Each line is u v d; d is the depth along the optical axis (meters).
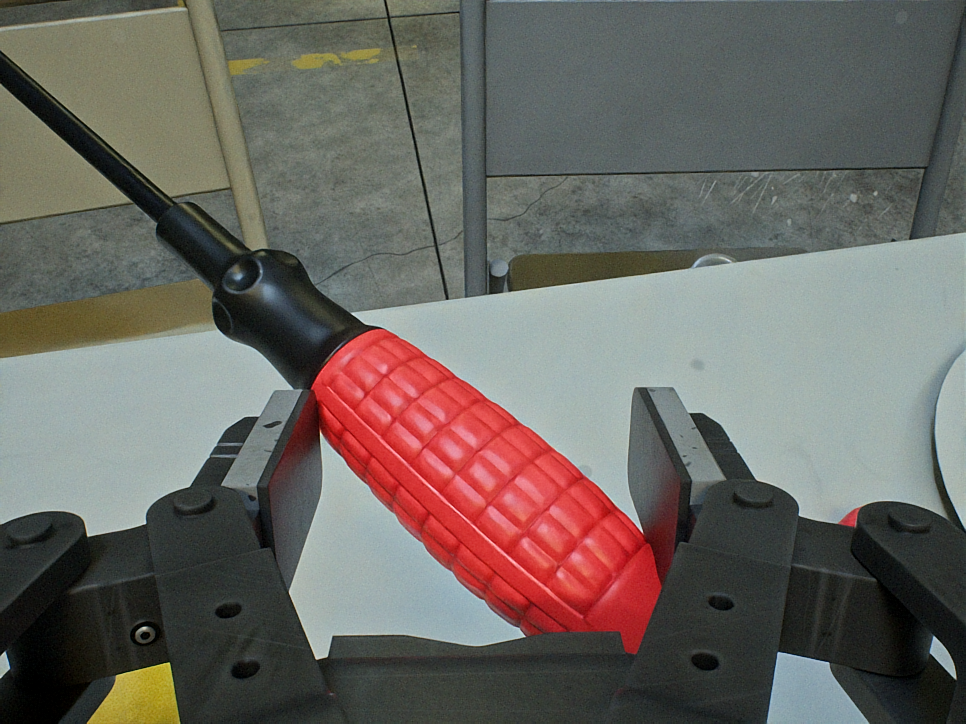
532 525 0.133
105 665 0.105
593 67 0.709
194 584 0.085
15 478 0.425
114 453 0.435
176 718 0.335
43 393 0.453
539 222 1.545
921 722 0.100
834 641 0.107
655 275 0.522
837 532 0.112
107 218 1.501
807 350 0.493
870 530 0.104
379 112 1.696
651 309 0.505
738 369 0.483
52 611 0.100
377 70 1.771
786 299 0.515
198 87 0.680
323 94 1.719
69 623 0.101
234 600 0.083
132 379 0.461
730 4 0.697
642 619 0.129
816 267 0.531
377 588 0.401
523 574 0.132
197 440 0.442
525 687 0.080
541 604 0.131
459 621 0.394
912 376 0.486
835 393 0.477
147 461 0.433
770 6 0.700
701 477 0.118
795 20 0.707
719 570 0.088
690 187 1.615
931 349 0.498
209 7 0.653
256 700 0.070
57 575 0.098
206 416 0.450
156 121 0.683
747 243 1.539
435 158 1.628
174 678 0.072
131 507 0.419
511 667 0.082
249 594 0.083
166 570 0.095
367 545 0.413
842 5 0.705
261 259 0.164
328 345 0.154
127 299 0.861
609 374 0.477
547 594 0.131
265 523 0.118
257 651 0.076
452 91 1.743
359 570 0.406
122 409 0.450
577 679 0.081
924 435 0.464
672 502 0.122
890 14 0.712
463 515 0.136
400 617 0.394
